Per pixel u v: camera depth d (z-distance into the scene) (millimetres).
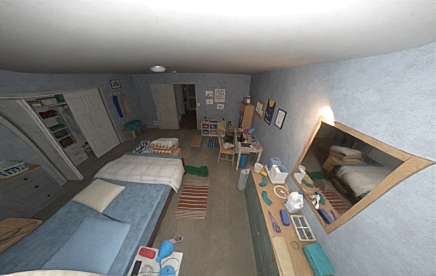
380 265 483
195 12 373
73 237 900
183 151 3490
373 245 512
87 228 989
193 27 498
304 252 809
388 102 503
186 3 319
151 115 4780
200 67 2201
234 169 2849
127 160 2098
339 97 817
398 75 463
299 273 698
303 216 1077
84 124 2552
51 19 329
